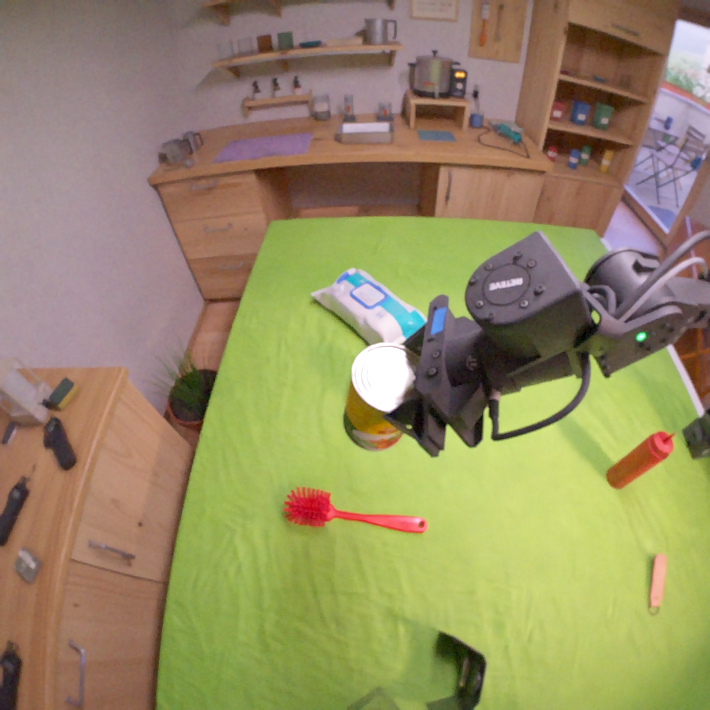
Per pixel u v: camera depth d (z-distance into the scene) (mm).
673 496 623
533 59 1342
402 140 1441
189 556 592
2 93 511
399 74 1552
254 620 530
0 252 672
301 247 1145
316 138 1482
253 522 638
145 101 1237
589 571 557
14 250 724
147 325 1484
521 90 1553
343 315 903
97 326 1143
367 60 1492
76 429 654
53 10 537
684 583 507
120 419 744
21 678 322
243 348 893
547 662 467
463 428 287
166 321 1651
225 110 1664
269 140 1495
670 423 731
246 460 714
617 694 405
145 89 1212
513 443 726
